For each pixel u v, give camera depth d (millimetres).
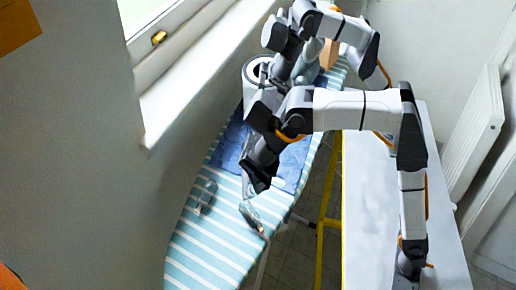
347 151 1193
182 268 865
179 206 1147
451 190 1838
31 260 636
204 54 1121
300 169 1090
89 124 684
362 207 1039
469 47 1906
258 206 997
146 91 983
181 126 1028
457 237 982
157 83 1009
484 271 1911
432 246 960
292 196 1025
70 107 631
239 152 1132
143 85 972
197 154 1177
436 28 1936
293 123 684
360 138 1238
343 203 1077
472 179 1803
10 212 572
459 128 1990
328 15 866
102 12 646
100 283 846
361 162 1161
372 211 1031
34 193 605
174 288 831
